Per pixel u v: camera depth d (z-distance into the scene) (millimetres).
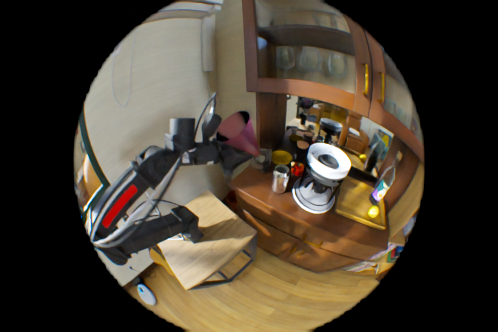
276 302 493
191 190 979
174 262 252
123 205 112
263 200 470
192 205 464
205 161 269
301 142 587
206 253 304
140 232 151
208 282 321
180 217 266
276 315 347
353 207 365
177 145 206
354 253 268
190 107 717
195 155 251
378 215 275
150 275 519
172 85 531
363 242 225
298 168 532
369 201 358
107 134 269
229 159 261
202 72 654
